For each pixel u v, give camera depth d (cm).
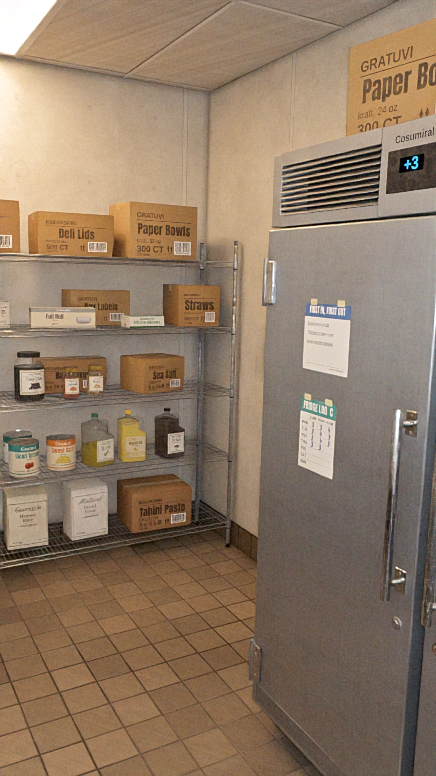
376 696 182.5
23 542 361.7
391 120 187.9
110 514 416.9
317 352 196.2
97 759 229.5
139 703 260.1
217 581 366.2
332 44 305.5
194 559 393.7
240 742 239.7
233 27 301.8
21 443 348.9
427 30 176.2
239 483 405.3
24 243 369.8
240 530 406.1
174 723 249.0
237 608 336.8
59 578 365.0
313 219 196.2
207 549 408.7
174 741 239.7
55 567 378.7
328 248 189.0
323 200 205.4
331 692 200.5
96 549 369.3
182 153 406.8
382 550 176.8
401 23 267.8
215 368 423.4
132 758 230.5
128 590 353.2
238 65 355.9
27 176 364.9
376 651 181.4
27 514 359.8
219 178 404.3
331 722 201.4
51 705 257.7
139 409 420.2
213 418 429.9
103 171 384.9
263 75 356.2
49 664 284.6
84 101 373.3
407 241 162.3
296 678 216.7
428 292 157.4
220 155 401.6
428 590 155.1
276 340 215.1
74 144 374.4
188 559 393.5
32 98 359.7
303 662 212.6
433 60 175.5
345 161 183.2
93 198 384.6
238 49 330.8
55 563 384.1
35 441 353.5
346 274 182.9
